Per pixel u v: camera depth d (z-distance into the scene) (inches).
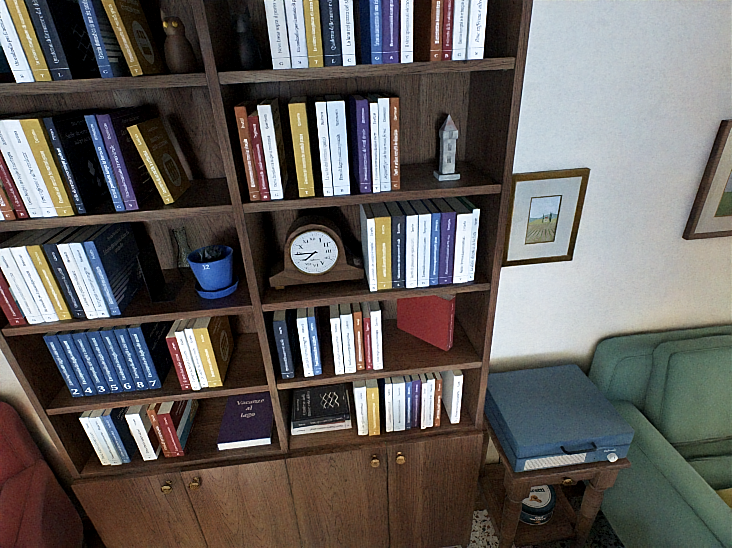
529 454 49.97
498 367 65.36
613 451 51.55
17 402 58.29
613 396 61.49
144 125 36.16
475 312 49.49
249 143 35.50
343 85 43.39
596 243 56.87
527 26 32.87
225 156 34.84
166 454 51.18
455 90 44.85
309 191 37.96
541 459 50.65
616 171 52.32
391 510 58.07
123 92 41.46
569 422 52.06
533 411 53.91
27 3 29.54
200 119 43.36
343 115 35.10
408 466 54.18
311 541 59.32
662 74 47.46
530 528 62.01
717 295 63.57
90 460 51.52
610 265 58.81
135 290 45.01
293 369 47.45
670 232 57.39
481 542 66.87
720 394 58.06
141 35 34.40
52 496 57.21
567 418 52.64
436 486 56.73
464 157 48.33
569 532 61.24
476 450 54.22
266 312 44.71
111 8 30.87
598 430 50.77
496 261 42.48
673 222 56.70
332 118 35.11
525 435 50.59
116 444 49.43
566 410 53.81
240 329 55.70
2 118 35.50
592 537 66.79
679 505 48.50
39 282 39.00
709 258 60.18
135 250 45.85
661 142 51.22
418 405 52.14
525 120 48.13
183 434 51.83
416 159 47.82
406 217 40.10
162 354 48.25
